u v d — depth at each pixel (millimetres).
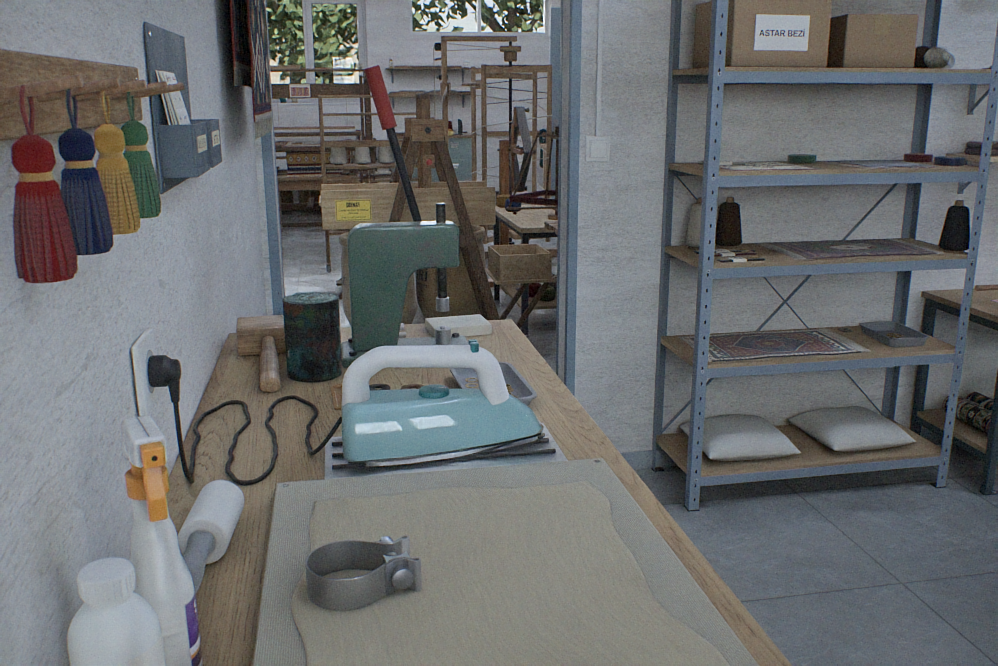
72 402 766
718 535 2758
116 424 910
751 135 3006
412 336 1813
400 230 1587
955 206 2868
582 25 2813
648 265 3059
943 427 3211
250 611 850
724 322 3166
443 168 4233
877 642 2211
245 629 821
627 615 801
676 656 742
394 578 827
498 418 1206
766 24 2597
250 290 2372
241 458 1209
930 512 2896
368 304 1611
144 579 717
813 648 2190
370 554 871
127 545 928
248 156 2502
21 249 571
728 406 3255
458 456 1187
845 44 2692
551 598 829
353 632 777
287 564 892
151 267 1122
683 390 3206
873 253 2860
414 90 10469
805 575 2524
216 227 1756
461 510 1006
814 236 3143
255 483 1131
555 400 1432
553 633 775
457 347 1188
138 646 592
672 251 2953
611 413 3178
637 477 1144
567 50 2881
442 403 1182
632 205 2994
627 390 3166
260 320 1708
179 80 1364
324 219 4240
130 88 758
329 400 1437
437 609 812
